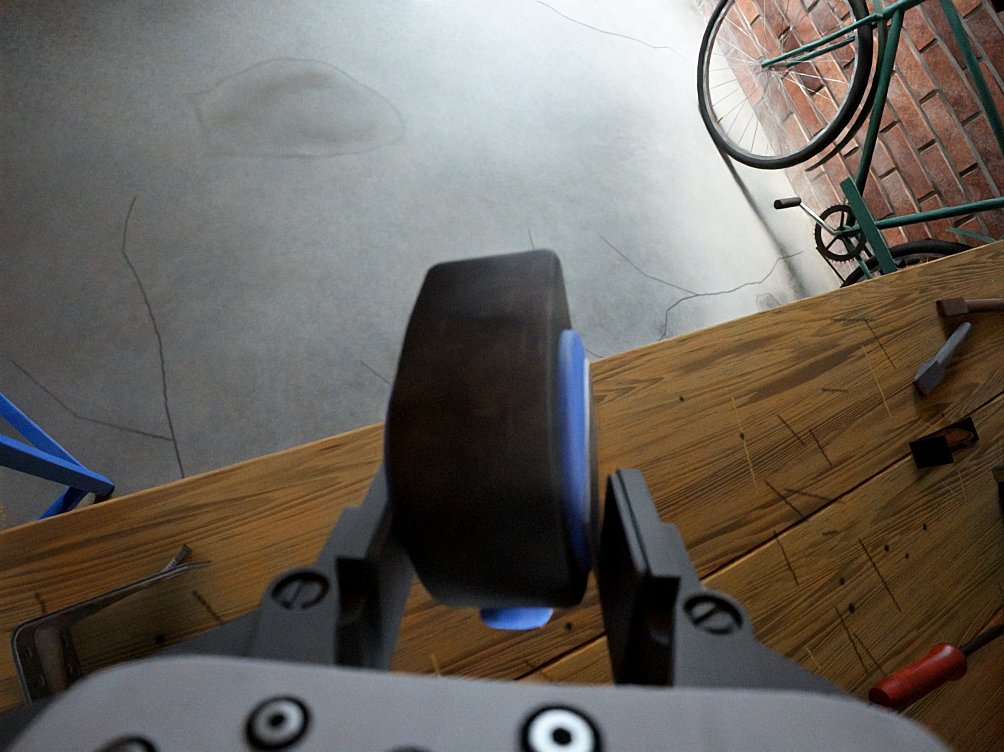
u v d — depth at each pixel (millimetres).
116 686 53
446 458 99
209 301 1223
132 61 1318
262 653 76
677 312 1683
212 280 1238
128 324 1149
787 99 2002
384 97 1546
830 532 509
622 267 1659
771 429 519
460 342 109
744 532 474
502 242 1538
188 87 1351
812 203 2020
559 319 117
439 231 1479
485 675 369
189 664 57
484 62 1716
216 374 1185
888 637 499
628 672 101
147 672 55
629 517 110
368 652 99
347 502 371
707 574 451
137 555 319
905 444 583
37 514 992
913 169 1674
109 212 1199
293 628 81
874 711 54
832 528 511
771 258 1910
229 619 327
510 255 127
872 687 430
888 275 661
